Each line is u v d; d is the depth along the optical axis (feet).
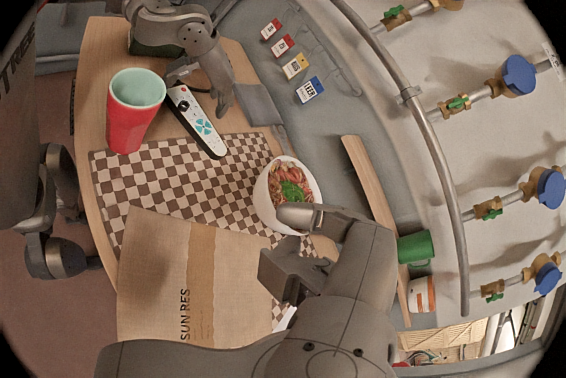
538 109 0.534
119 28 0.893
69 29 1.422
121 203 0.778
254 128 1.682
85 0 0.281
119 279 0.651
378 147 1.569
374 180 1.491
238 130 1.533
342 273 0.306
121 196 0.786
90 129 0.717
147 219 0.843
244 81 1.817
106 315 2.049
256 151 1.598
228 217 1.213
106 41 0.809
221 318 0.925
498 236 1.011
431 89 1.158
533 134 0.639
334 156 1.835
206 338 0.818
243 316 1.020
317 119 1.833
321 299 0.244
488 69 0.772
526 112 0.640
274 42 1.839
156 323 0.687
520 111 0.683
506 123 0.811
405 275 1.476
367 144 1.620
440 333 6.996
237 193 1.326
